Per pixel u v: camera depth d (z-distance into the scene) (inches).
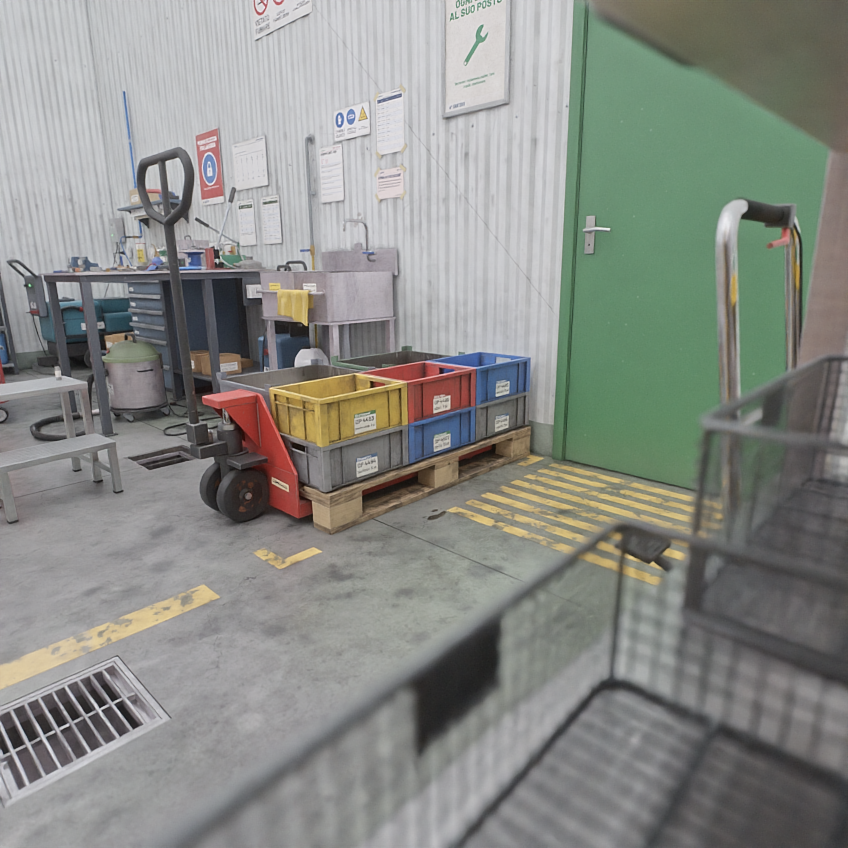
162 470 107.05
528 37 97.86
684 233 87.20
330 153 137.05
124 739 45.71
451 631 58.94
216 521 85.22
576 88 93.47
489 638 10.16
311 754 7.08
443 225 118.36
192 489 97.67
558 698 12.66
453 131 112.47
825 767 11.58
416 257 125.49
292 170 148.67
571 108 94.67
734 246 33.64
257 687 51.34
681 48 12.41
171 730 46.57
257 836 37.73
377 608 63.08
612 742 12.60
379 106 123.80
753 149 78.93
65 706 52.61
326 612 62.45
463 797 10.27
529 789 11.49
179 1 169.66
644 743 12.56
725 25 11.19
